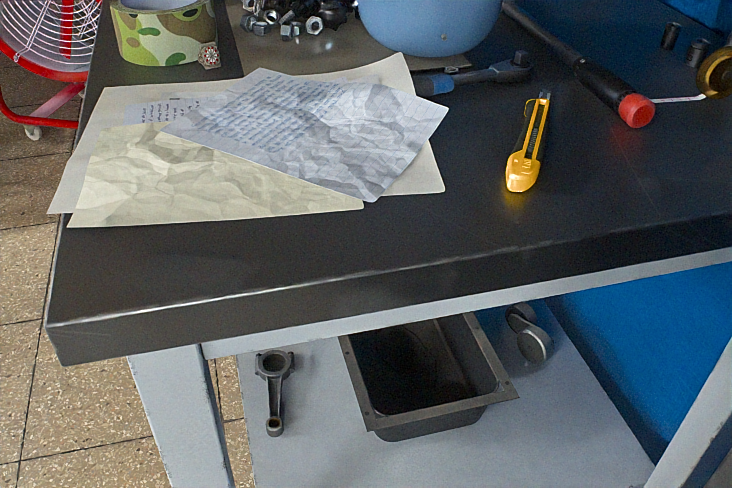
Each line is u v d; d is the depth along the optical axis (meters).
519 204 0.475
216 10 0.787
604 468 0.967
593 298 1.188
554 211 0.469
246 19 0.708
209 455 0.524
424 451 0.986
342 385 1.083
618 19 0.800
